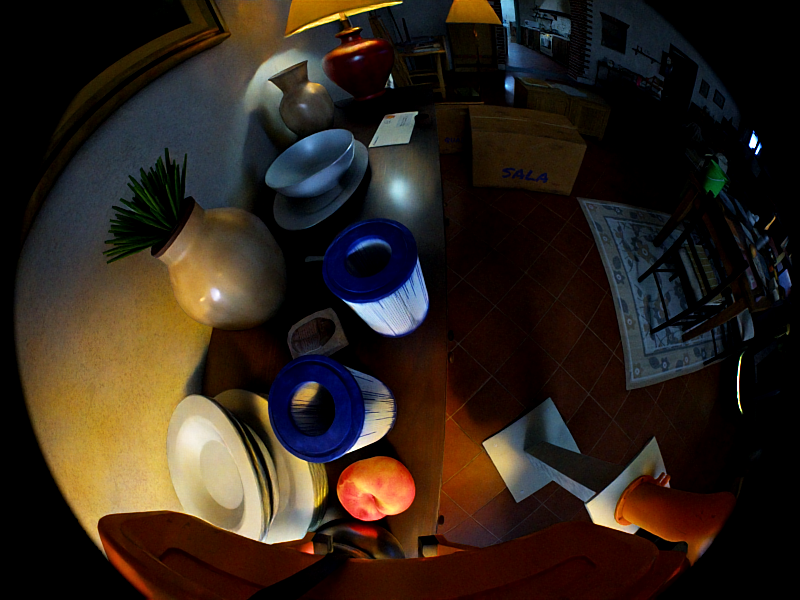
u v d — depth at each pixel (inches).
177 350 14.26
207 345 17.65
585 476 17.22
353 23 32.55
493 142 51.60
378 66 21.10
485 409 44.97
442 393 12.57
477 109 54.28
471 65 115.49
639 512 6.97
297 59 23.90
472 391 46.94
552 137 44.88
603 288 48.34
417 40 80.35
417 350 13.76
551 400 42.05
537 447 36.14
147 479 7.67
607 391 39.56
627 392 37.85
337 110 30.30
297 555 2.19
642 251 48.42
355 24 33.74
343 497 8.61
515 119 49.87
